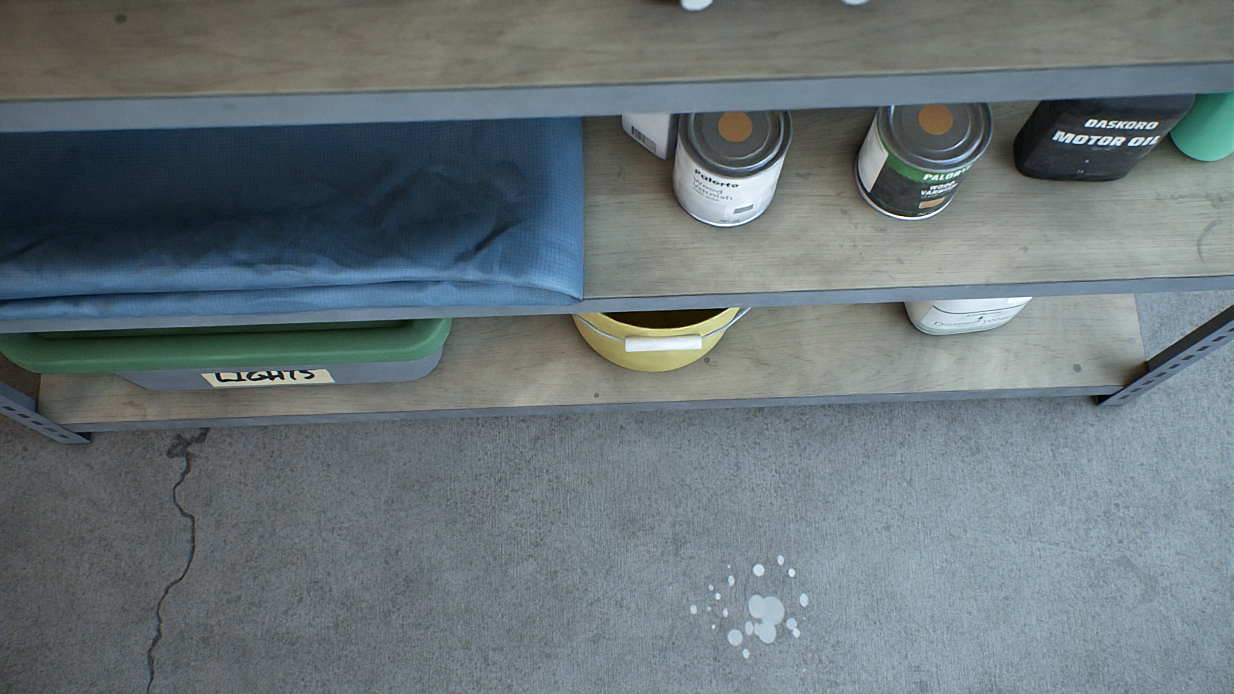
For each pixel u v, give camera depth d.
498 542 1.649
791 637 1.612
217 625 1.614
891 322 1.643
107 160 1.236
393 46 0.804
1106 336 1.638
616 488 1.672
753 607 1.624
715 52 0.804
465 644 1.607
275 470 1.677
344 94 0.796
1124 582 1.637
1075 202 1.235
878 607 1.625
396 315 1.224
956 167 1.118
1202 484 1.679
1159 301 1.760
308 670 1.596
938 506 1.667
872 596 1.629
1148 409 1.711
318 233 1.152
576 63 0.801
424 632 1.612
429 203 1.186
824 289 1.207
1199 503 1.671
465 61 0.801
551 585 1.631
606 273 1.209
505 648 1.606
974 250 1.219
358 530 1.653
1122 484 1.678
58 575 1.633
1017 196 1.237
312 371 1.518
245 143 1.241
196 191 1.220
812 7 0.815
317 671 1.596
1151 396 1.717
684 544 1.649
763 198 1.190
